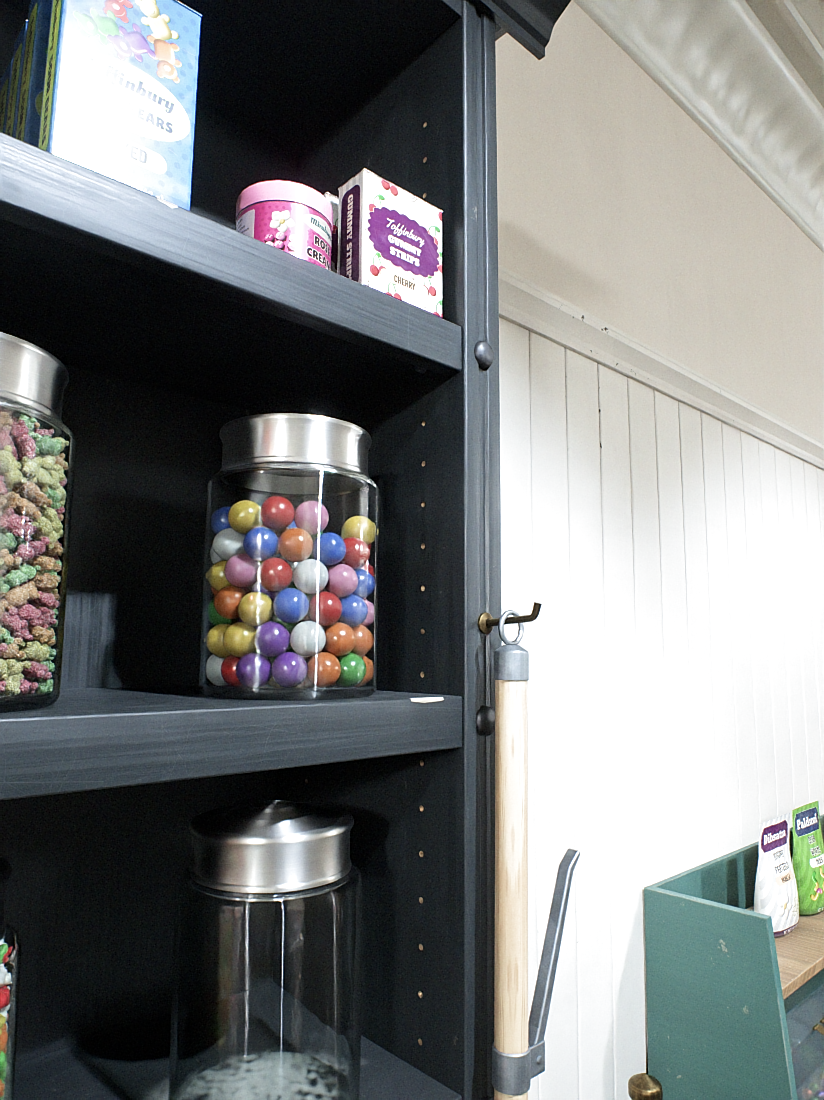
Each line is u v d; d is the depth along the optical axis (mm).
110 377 682
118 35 451
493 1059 533
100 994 625
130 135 450
